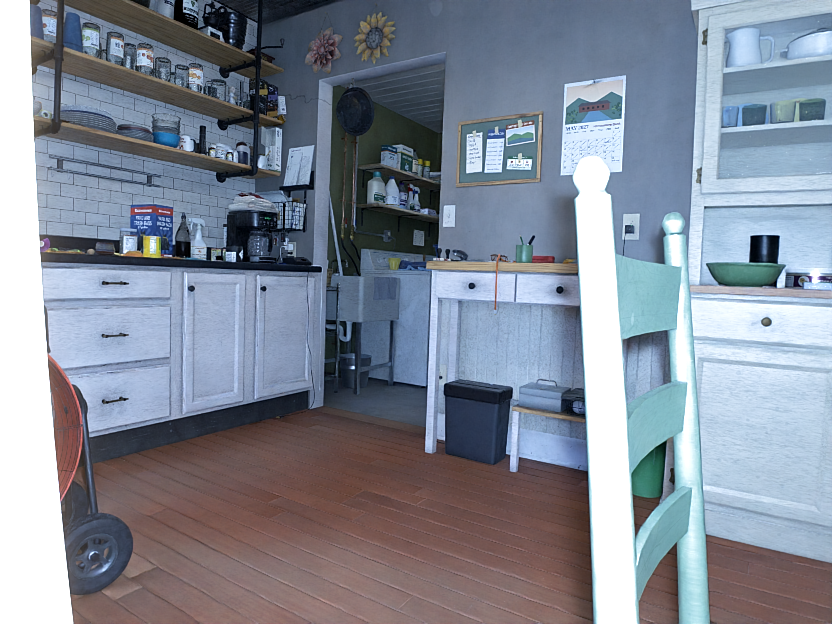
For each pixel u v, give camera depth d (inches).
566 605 55.99
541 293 91.19
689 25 87.14
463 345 111.46
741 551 68.34
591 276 14.78
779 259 81.09
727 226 84.80
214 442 105.62
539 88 101.27
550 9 99.62
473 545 68.55
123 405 91.66
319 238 134.39
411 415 133.06
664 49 89.35
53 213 102.01
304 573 60.41
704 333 72.13
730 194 74.55
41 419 2.87
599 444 14.71
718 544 70.30
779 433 67.94
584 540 70.75
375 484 87.82
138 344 93.40
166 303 98.38
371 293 154.66
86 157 106.54
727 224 84.79
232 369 111.52
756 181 72.12
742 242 83.73
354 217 178.68
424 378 164.67
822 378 65.32
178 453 98.25
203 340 105.14
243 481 86.54
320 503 79.53
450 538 70.22
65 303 83.40
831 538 65.23
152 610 52.09
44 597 2.74
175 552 63.40
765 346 68.96
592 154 96.04
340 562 63.16
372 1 121.56
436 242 223.54
